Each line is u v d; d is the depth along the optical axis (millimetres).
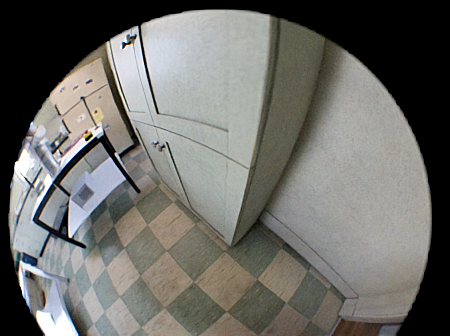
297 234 763
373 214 261
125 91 290
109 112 825
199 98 175
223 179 341
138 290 742
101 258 831
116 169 1022
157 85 190
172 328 630
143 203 1083
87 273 745
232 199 367
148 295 732
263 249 886
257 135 167
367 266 366
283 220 788
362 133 157
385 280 239
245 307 708
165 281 788
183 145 339
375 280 319
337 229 473
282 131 220
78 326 417
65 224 846
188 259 863
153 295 735
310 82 131
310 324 588
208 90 149
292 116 201
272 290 751
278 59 57
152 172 1270
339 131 224
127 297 706
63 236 567
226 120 186
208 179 404
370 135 135
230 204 399
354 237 398
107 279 751
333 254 580
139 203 1085
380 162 151
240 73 92
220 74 110
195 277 807
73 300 561
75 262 773
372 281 344
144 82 187
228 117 178
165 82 171
